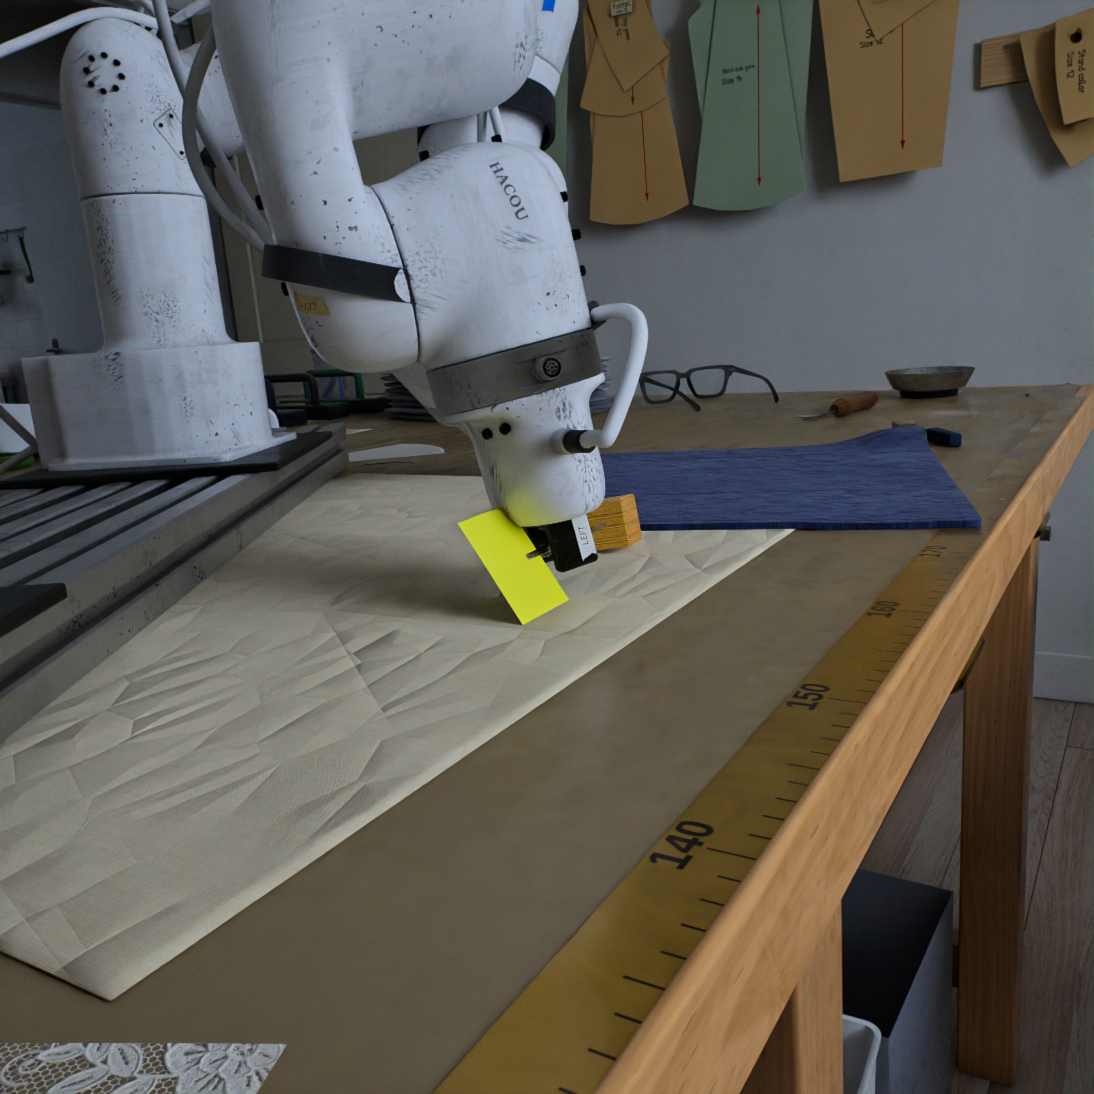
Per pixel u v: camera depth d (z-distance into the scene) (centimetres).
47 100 420.5
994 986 129.2
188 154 46.5
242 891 23.1
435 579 49.8
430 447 103.1
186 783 28.9
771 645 37.2
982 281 237.7
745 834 24.1
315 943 21.1
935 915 125.6
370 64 37.2
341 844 25.1
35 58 415.3
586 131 280.1
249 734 32.1
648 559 50.7
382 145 298.4
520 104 65.1
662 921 20.9
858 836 29.7
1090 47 209.0
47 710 35.6
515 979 19.5
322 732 31.8
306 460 77.6
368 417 143.9
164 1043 18.5
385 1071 17.4
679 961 19.6
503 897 22.3
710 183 257.0
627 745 29.5
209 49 44.5
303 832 25.6
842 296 254.9
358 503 73.1
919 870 181.3
